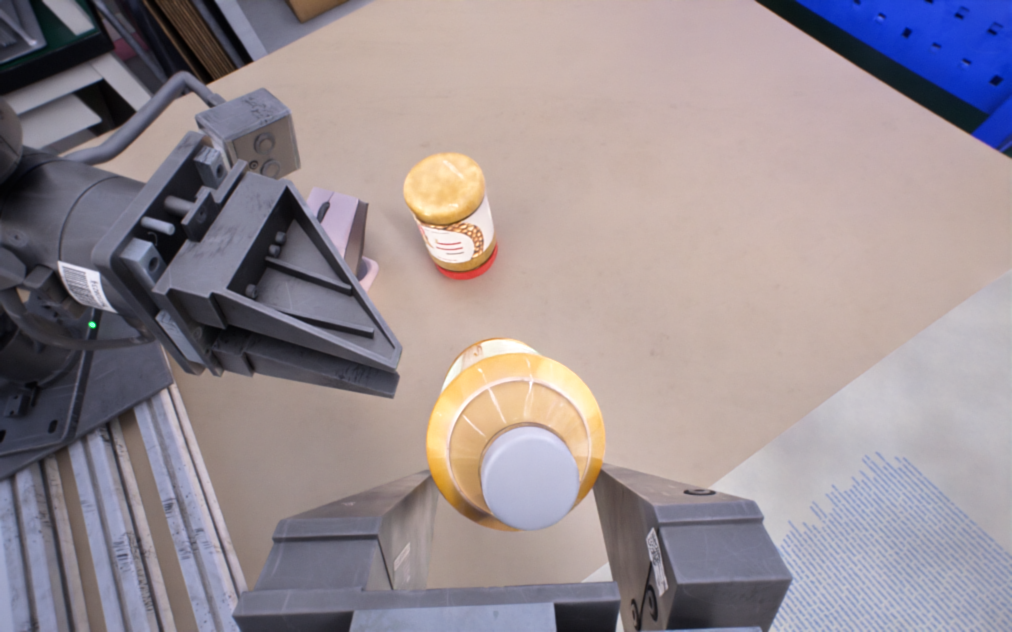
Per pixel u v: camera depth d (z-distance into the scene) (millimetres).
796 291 485
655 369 469
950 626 366
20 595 418
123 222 178
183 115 689
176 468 448
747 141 565
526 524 142
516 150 598
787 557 393
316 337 202
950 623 366
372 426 476
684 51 634
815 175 537
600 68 639
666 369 467
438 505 440
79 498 479
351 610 96
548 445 141
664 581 111
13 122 187
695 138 575
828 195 525
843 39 738
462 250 480
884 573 382
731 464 427
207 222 202
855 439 423
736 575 103
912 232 496
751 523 114
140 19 2350
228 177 211
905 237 495
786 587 104
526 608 96
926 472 407
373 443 469
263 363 239
